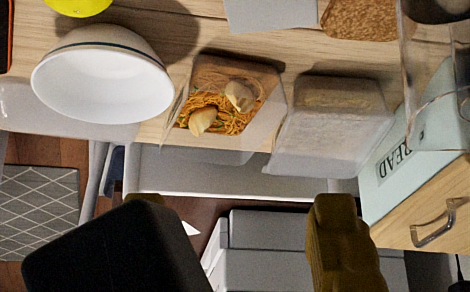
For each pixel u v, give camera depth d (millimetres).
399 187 839
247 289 1129
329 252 235
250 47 751
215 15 700
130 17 702
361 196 948
